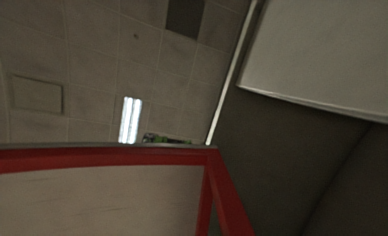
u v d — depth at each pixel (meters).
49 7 1.933
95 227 0.364
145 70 2.250
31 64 2.082
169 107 2.486
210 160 0.291
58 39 2.024
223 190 0.220
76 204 0.338
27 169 0.267
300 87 0.197
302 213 0.663
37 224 0.338
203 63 2.331
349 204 0.569
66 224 0.349
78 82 2.195
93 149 0.290
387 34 0.138
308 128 0.530
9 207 0.318
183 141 1.009
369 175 0.537
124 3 1.979
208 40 2.235
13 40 1.999
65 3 1.932
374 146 0.539
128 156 0.285
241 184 0.575
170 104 2.471
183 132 2.673
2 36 1.983
